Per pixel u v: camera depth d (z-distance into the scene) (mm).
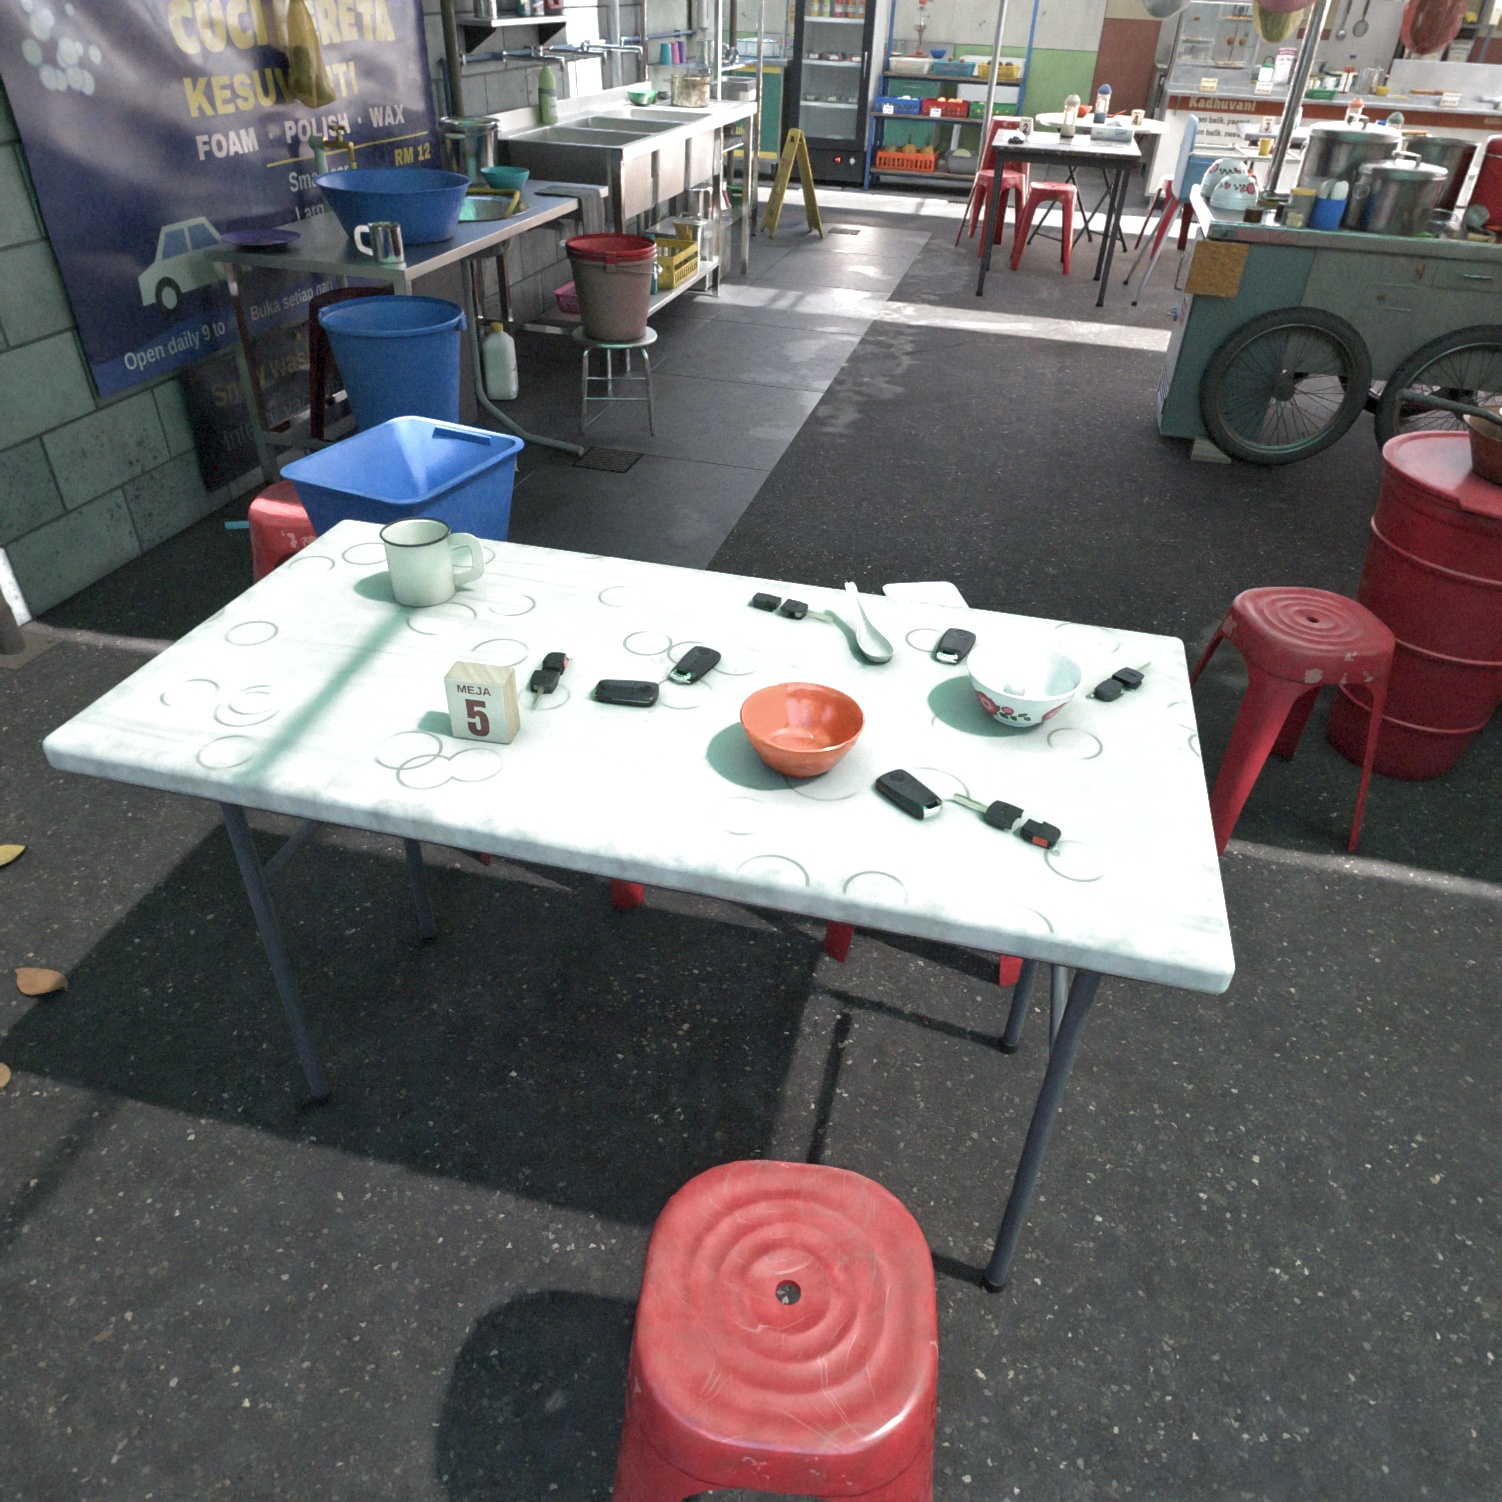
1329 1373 1395
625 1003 1849
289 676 1276
